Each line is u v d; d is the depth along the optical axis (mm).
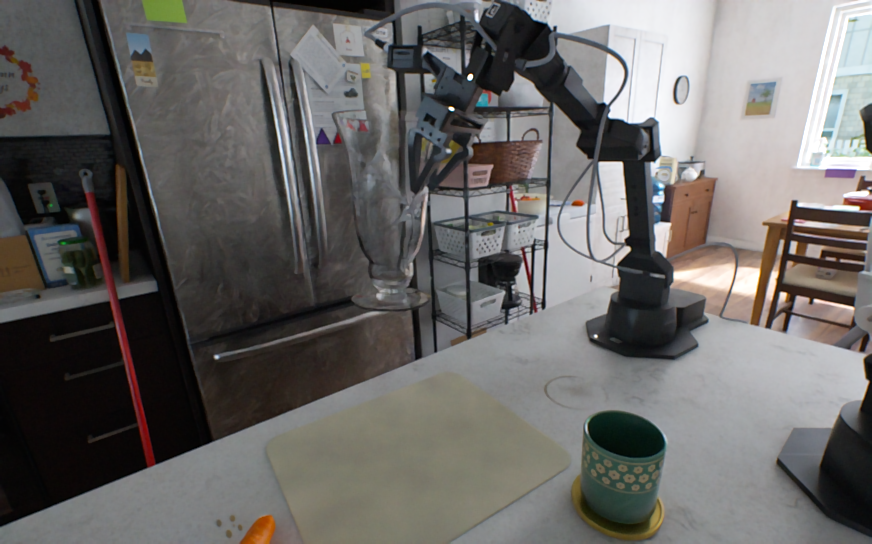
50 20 1376
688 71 4482
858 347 2661
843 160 4140
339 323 1734
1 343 1274
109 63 1377
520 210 2732
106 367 1418
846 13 3900
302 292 1670
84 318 1381
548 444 602
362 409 698
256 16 1357
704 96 4820
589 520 474
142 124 1248
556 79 541
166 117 1277
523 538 466
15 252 1342
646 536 456
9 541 489
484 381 766
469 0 1537
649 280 846
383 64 1651
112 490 556
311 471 571
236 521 502
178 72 1268
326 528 486
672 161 4135
